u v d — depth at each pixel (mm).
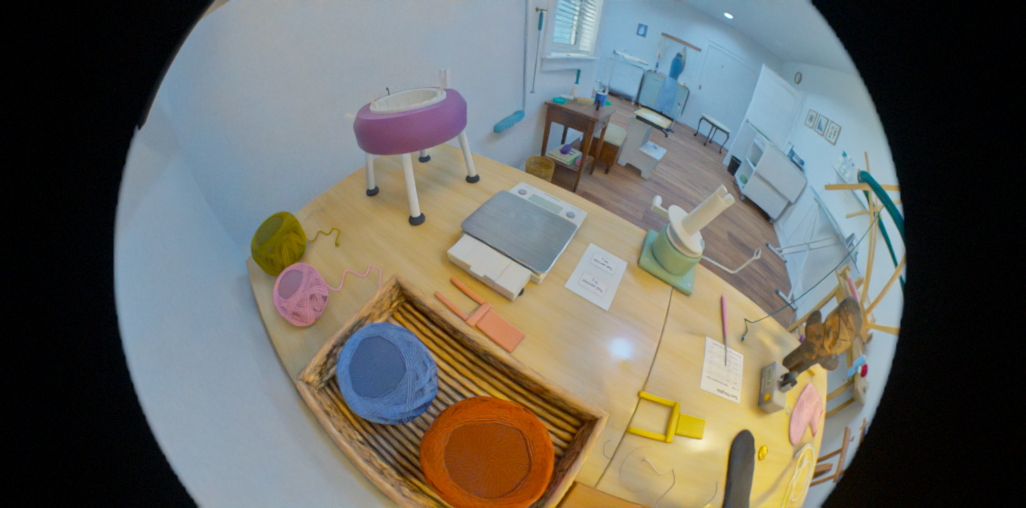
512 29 829
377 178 511
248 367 173
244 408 112
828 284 787
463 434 164
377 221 424
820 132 842
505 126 1160
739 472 152
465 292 342
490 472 146
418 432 219
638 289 370
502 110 1160
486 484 139
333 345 227
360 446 181
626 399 263
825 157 844
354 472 201
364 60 466
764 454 155
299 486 95
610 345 310
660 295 364
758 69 1925
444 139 351
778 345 292
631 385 274
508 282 334
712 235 1642
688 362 291
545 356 298
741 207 2075
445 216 440
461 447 157
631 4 2689
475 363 281
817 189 1071
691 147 2983
